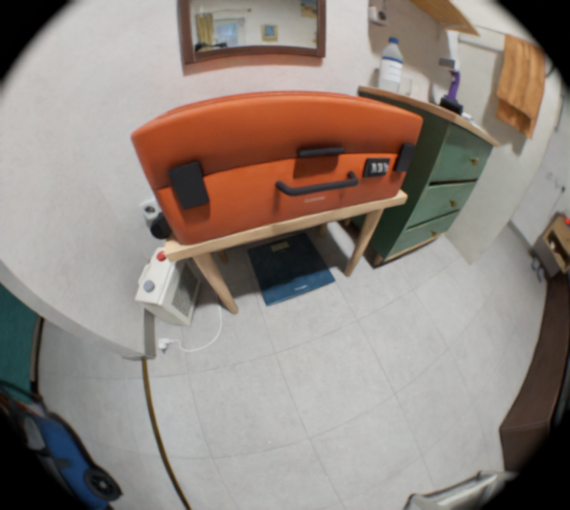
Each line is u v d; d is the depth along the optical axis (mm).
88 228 361
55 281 203
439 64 336
